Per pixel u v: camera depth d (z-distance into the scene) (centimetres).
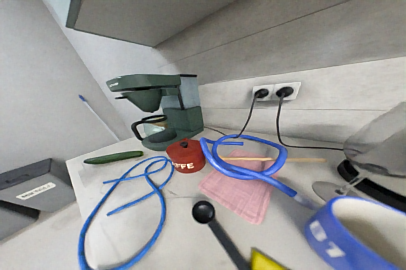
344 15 23.8
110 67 93.0
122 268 14.5
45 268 67.5
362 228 14.6
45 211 104.2
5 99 91.5
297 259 14.1
